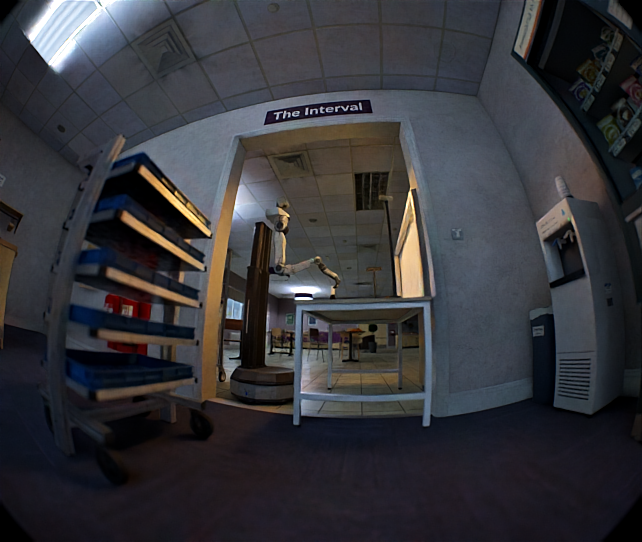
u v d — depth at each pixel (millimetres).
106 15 763
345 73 1987
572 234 804
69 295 495
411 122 1934
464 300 1410
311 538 322
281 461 761
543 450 452
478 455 624
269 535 322
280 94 2259
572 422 518
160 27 1195
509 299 1344
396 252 2500
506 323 1301
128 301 1642
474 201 1602
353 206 4591
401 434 1020
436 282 1469
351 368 4176
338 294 13129
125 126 2305
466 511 327
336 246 6574
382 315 1985
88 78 1375
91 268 528
